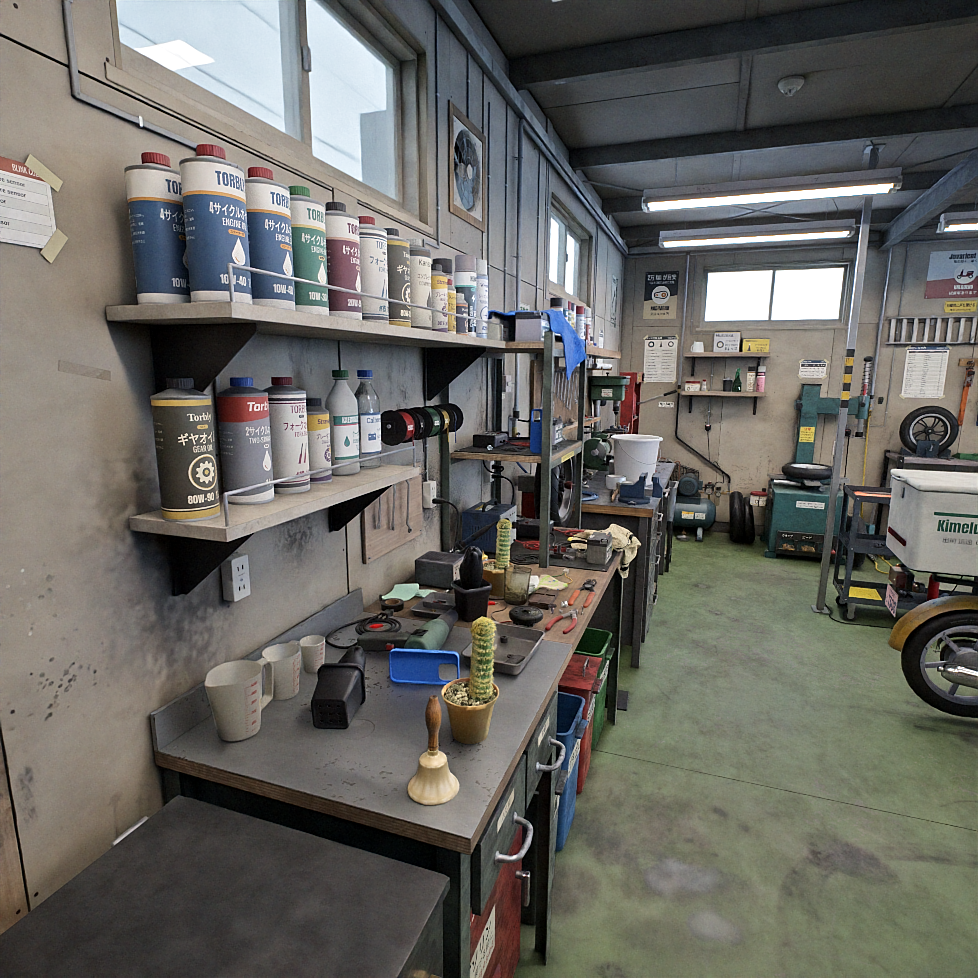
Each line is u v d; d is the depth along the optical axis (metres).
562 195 3.464
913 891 1.829
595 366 3.780
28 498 0.855
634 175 3.983
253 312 0.900
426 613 1.656
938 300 5.006
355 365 1.599
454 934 0.939
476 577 1.633
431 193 1.943
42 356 0.859
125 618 1.014
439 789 0.959
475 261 1.819
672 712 2.778
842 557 4.943
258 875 0.870
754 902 1.786
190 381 0.964
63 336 0.885
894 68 2.561
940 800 2.219
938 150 3.498
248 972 0.730
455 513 2.322
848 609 3.798
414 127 1.879
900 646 2.713
